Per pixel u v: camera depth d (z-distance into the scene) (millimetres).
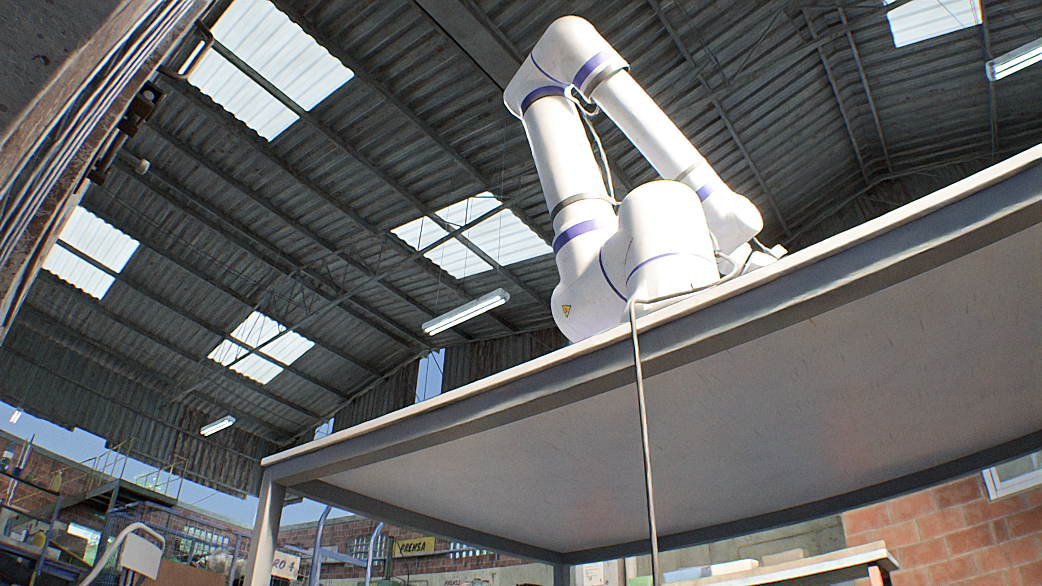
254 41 7609
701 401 1000
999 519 3038
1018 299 745
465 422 961
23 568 5138
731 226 1207
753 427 1104
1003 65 3718
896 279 632
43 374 13262
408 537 12888
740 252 1368
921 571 3224
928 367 917
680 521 1715
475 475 1331
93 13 140
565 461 1244
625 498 1485
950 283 714
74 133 376
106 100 475
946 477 1369
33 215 443
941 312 773
